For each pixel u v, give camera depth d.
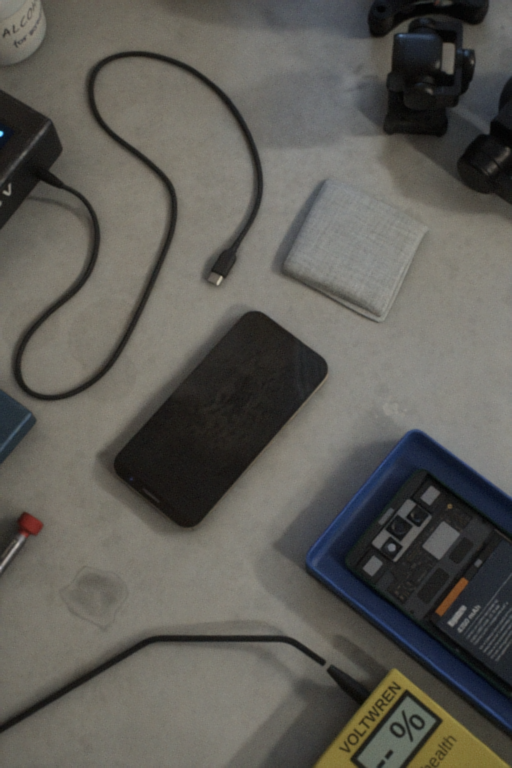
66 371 0.821
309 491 0.787
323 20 0.899
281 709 0.745
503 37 0.887
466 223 0.842
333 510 0.782
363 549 0.761
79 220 0.857
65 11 0.912
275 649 0.756
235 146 0.870
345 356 0.815
